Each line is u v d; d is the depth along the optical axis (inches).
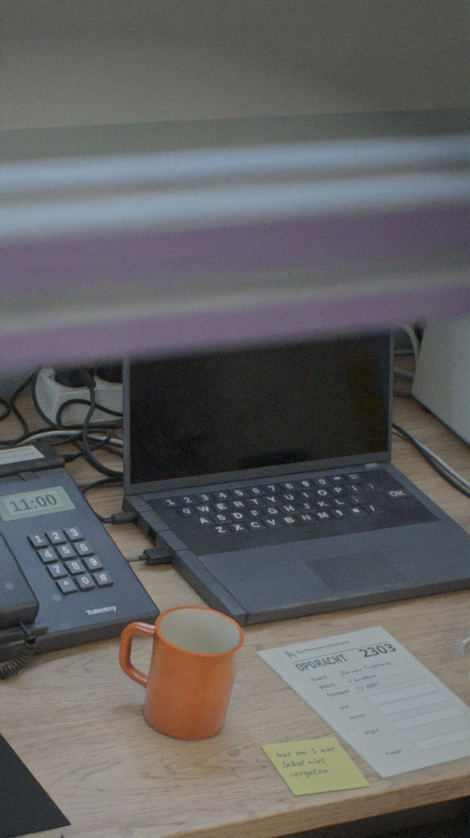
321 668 91.76
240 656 91.73
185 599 94.60
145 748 85.85
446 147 21.18
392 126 108.86
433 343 109.58
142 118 102.51
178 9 100.47
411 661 93.07
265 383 101.05
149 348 19.49
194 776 84.84
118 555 93.40
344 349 102.52
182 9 100.55
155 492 99.81
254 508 99.84
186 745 86.35
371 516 100.67
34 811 80.38
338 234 19.81
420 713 90.12
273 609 93.59
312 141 107.25
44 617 90.02
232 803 83.82
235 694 89.52
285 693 90.04
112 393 105.34
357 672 91.88
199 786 84.39
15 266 18.45
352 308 20.31
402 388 113.00
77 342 19.11
